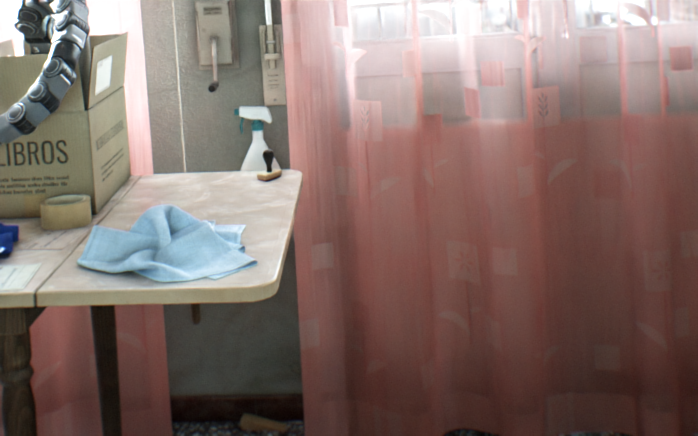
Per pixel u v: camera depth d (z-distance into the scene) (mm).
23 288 1630
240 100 2629
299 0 2442
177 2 2631
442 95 2603
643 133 2286
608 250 2413
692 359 2392
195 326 2685
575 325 2441
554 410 2435
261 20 2608
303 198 2452
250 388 2678
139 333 2501
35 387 2515
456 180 2460
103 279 1652
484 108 2593
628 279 2382
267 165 2269
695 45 2507
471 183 2420
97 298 1602
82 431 2603
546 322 2416
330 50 2460
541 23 2492
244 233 1861
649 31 2268
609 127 2385
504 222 2339
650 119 2280
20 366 1727
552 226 2416
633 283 2356
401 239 2367
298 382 2662
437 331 2475
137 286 1608
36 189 2065
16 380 1721
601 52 2377
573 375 2444
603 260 2420
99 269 1690
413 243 2374
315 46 2461
